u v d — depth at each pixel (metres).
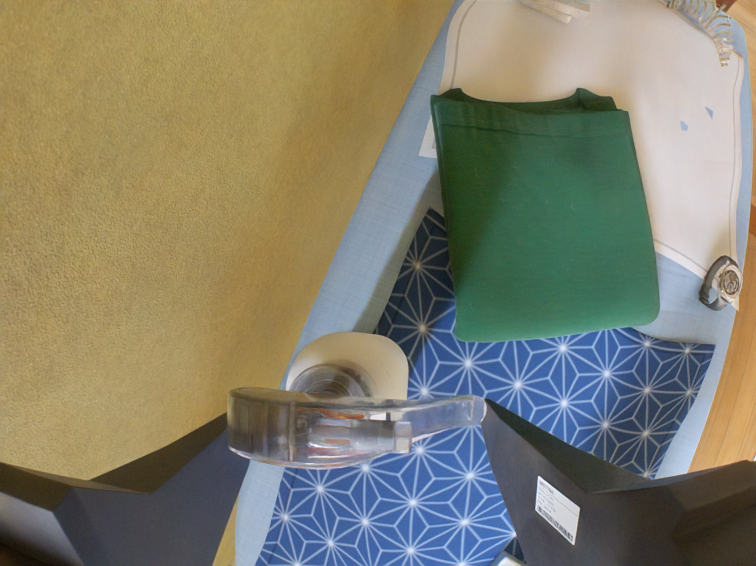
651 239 0.239
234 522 0.554
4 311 0.097
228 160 0.204
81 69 0.093
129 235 0.151
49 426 0.130
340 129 0.356
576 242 0.246
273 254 0.326
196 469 0.079
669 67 0.277
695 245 0.254
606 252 0.242
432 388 0.255
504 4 0.293
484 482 0.243
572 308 0.239
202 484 0.081
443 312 0.260
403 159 0.278
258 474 0.254
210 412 0.314
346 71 0.306
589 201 0.245
